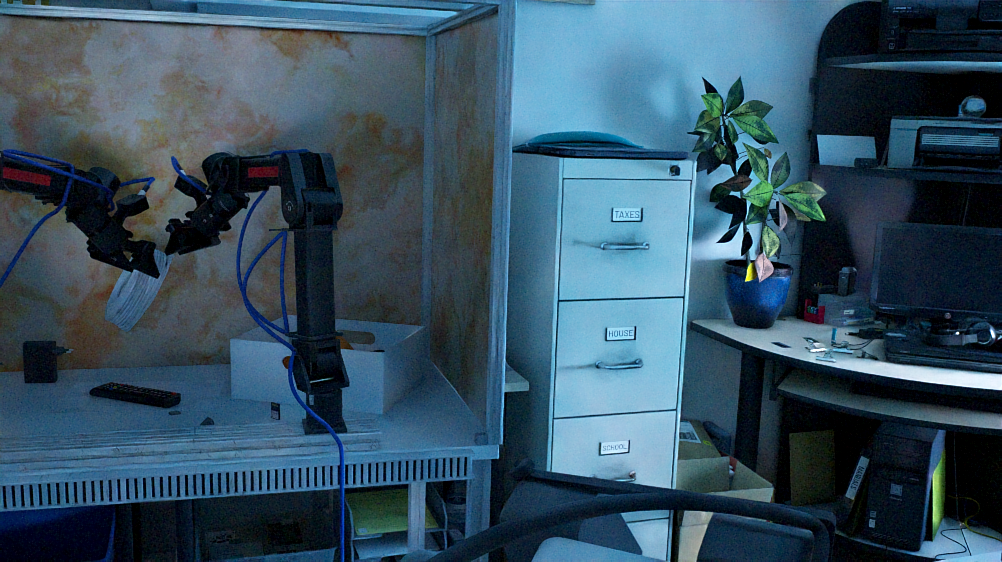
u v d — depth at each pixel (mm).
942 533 3101
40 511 2603
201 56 1976
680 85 3109
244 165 1674
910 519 2942
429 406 1833
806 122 3284
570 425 2412
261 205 2060
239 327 2091
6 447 1443
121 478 1431
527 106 2956
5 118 1893
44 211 1942
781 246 3335
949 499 3293
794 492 3293
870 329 3046
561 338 2364
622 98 3052
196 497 1468
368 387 1771
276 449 1534
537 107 2967
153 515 2799
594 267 2360
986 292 2968
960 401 2704
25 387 1864
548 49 2947
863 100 3246
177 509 2248
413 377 1941
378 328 2018
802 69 3245
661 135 3117
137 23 1931
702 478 2799
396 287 2173
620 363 2427
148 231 2005
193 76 1978
